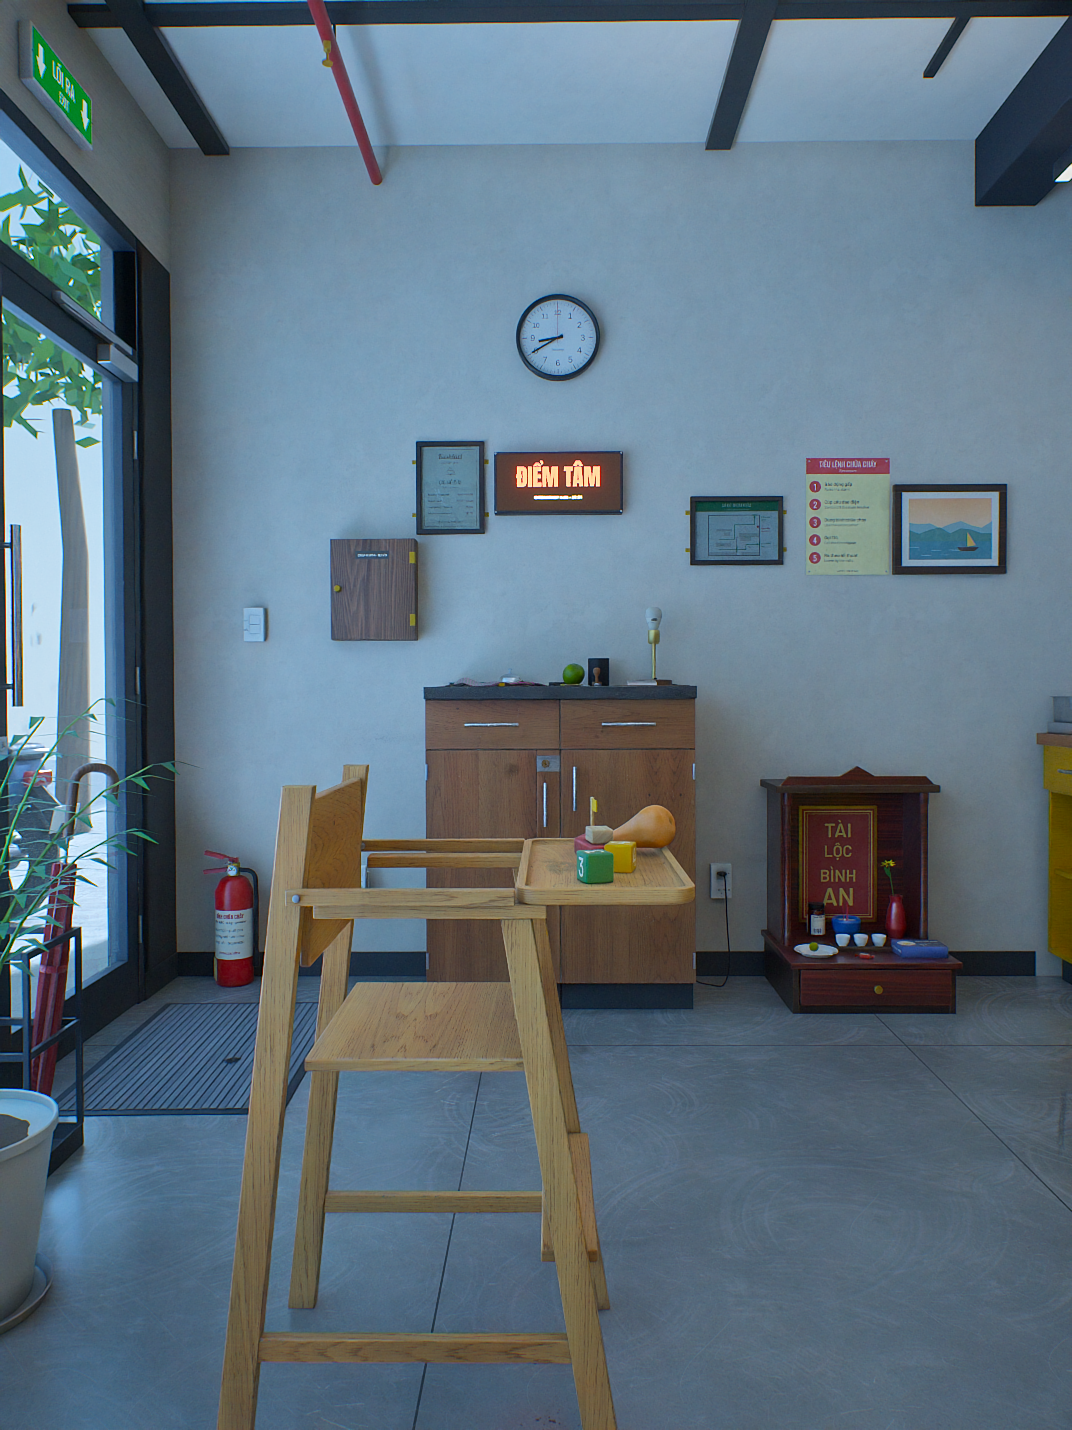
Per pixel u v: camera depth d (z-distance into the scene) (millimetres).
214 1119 2458
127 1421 1438
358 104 3398
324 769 3693
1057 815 3596
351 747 3691
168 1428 1424
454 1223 1971
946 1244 1889
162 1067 2788
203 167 3662
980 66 3205
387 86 3298
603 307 3653
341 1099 2576
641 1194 2082
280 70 3211
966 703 3661
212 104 3395
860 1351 1584
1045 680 3656
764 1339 1614
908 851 3595
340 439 3673
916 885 3517
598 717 3216
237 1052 2909
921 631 3659
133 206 3351
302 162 3658
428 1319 1669
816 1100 2558
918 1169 2187
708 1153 2266
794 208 3639
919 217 3635
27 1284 1715
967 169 3630
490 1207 1695
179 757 3699
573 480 3619
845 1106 2520
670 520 3663
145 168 3452
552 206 3650
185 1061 2832
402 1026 1460
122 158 3267
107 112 3158
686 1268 1814
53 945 2189
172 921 3670
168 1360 1569
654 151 3642
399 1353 1316
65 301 2826
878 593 3659
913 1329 1638
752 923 3684
